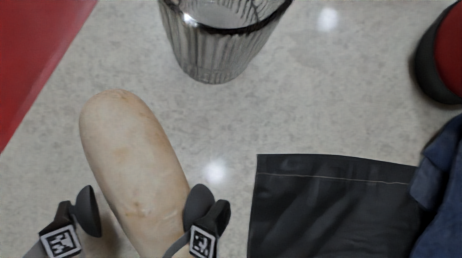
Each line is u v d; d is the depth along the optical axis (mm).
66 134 233
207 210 175
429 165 238
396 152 240
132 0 221
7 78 488
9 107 494
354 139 238
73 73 227
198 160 238
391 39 228
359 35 227
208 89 231
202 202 172
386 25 227
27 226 243
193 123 234
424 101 235
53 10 473
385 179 240
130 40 225
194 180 240
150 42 225
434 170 238
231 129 235
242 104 233
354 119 236
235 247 248
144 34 224
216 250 150
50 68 487
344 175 239
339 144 238
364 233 240
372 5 224
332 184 240
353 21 226
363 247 239
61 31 478
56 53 483
